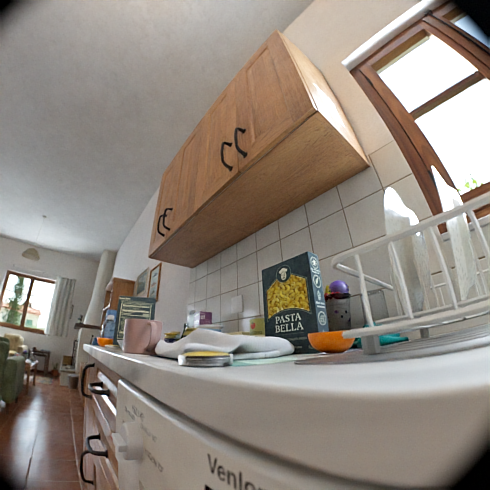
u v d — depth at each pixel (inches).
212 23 55.04
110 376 19.16
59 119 80.71
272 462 3.23
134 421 8.52
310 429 2.58
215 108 44.69
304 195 33.31
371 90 31.82
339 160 26.62
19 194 123.27
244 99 33.71
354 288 25.50
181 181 48.49
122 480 8.93
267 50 32.90
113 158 105.04
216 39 59.75
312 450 2.44
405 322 5.36
